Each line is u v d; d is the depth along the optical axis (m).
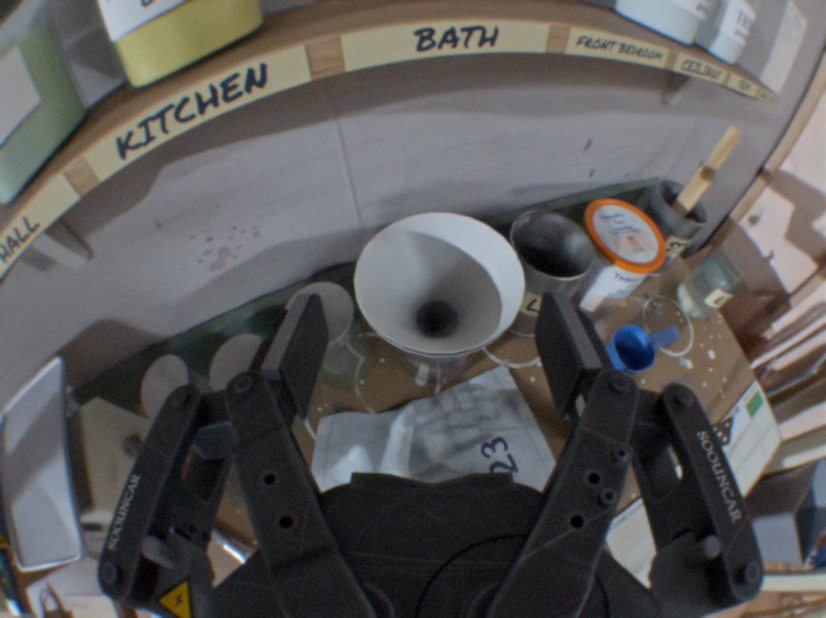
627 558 0.306
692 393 0.069
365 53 0.102
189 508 0.059
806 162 0.512
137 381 0.354
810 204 0.564
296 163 0.260
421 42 0.105
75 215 0.169
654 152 0.442
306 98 0.213
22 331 0.193
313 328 0.105
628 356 0.434
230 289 0.347
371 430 0.389
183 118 0.089
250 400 0.071
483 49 0.116
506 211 0.443
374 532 0.050
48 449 0.156
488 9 0.113
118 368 0.331
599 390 0.072
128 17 0.051
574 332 0.090
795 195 0.618
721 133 0.450
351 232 0.363
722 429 0.303
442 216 0.329
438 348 0.281
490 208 0.425
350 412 0.400
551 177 0.414
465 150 0.325
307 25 0.103
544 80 0.272
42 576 0.204
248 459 0.054
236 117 0.198
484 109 0.286
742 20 0.113
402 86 0.237
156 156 0.185
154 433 0.061
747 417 0.376
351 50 0.099
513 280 0.303
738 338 0.951
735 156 0.559
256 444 0.057
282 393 0.083
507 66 0.248
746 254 0.943
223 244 0.293
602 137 0.375
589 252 0.356
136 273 0.257
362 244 0.387
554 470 0.073
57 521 0.128
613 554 0.311
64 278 0.201
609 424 0.065
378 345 0.449
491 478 0.059
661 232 0.430
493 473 0.060
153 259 0.258
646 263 0.363
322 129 0.243
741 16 0.110
